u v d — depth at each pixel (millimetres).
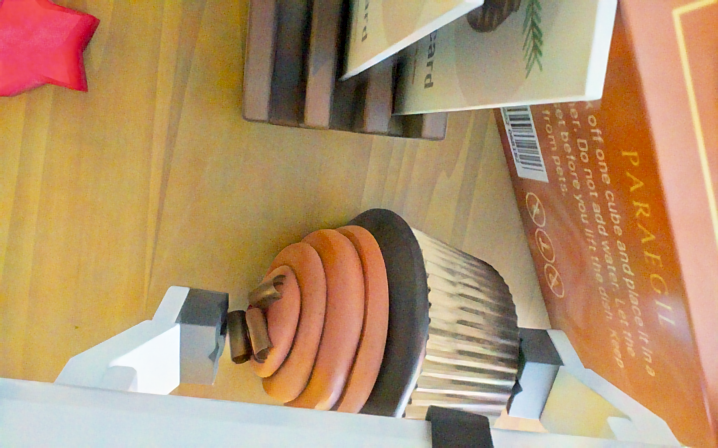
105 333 175
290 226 178
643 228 124
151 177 169
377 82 141
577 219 152
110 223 170
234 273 178
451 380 132
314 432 96
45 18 146
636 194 122
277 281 137
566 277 171
